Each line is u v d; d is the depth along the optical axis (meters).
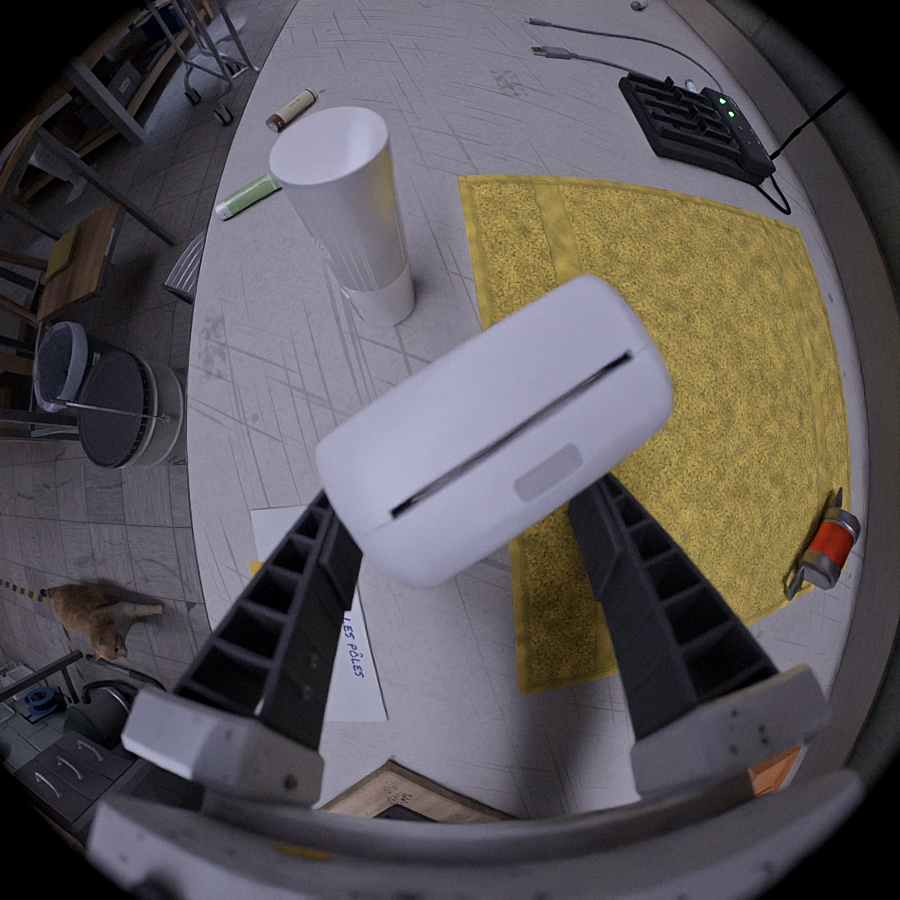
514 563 0.187
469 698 0.190
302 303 0.193
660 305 0.190
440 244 0.194
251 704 0.057
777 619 0.193
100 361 0.684
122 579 1.073
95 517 1.075
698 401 0.190
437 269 0.194
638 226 0.191
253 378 0.192
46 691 0.976
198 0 0.870
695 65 0.202
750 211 0.193
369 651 0.187
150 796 0.555
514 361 0.065
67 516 1.072
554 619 0.187
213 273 0.193
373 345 0.193
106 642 0.745
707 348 0.190
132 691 1.031
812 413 0.191
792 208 0.199
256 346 0.192
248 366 0.192
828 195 0.172
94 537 1.073
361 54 0.197
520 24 0.199
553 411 0.066
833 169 0.150
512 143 0.196
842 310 0.198
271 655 0.065
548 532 0.188
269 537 0.188
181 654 1.071
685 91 0.173
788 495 0.189
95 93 0.612
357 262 0.121
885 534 0.170
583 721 0.190
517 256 0.190
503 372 0.065
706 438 0.189
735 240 0.192
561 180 0.191
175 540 1.079
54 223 1.091
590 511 0.081
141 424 0.687
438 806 0.176
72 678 1.055
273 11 1.129
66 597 0.827
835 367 0.192
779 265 0.193
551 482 0.067
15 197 0.907
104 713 0.862
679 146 0.181
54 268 0.711
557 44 0.199
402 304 0.174
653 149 0.197
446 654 0.190
